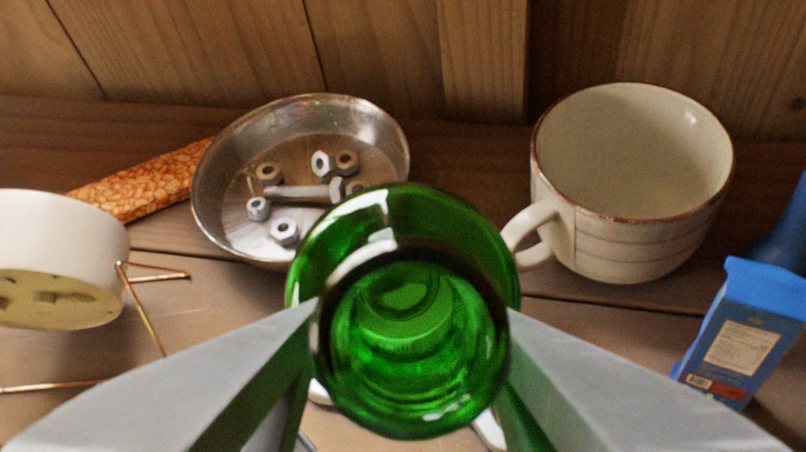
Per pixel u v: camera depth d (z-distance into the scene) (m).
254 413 0.098
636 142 0.435
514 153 0.487
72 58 0.617
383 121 0.471
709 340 0.304
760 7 0.436
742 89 0.489
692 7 0.446
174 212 0.494
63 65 0.627
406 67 0.541
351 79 0.565
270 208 0.466
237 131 0.485
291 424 0.122
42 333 0.443
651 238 0.350
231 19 0.539
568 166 0.448
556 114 0.405
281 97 0.599
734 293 0.276
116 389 0.088
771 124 0.507
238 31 0.547
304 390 0.130
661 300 0.400
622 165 0.450
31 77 0.652
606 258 0.372
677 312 0.397
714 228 0.426
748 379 0.316
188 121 0.555
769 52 0.461
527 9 0.429
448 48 0.465
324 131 0.508
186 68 0.597
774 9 0.435
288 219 0.447
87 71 0.627
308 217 0.459
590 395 0.090
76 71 0.630
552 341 0.113
